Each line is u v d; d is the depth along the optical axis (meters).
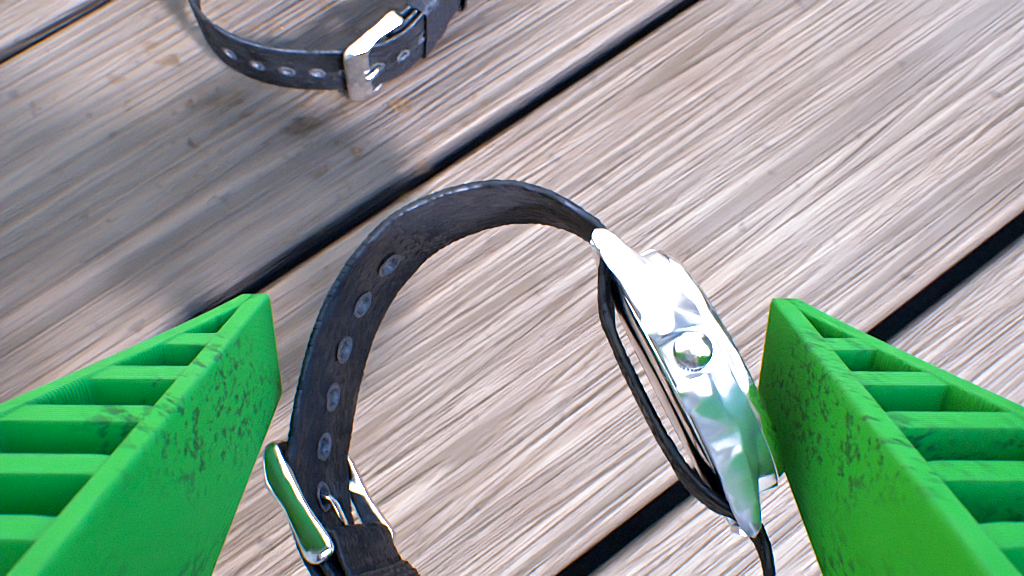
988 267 0.218
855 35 0.241
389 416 0.210
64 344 0.219
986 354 0.210
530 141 0.234
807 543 0.197
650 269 0.112
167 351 0.109
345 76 0.229
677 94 0.237
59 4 0.255
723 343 0.105
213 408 0.103
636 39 0.255
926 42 0.240
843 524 0.097
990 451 0.091
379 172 0.232
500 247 0.224
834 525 0.100
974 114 0.232
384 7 0.250
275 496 0.120
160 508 0.088
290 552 0.200
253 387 0.118
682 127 0.234
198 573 0.098
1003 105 0.232
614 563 0.197
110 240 0.228
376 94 0.241
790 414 0.116
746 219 0.224
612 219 0.225
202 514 0.099
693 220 0.224
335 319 0.130
